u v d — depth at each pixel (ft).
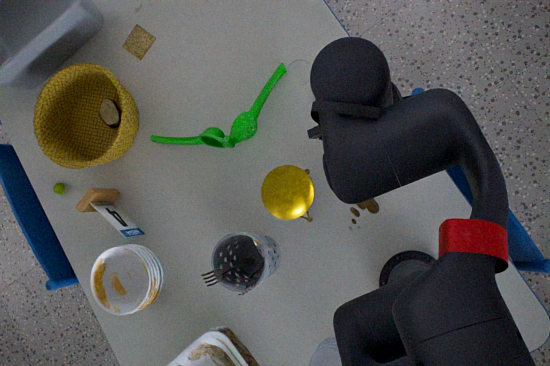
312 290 3.046
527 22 4.814
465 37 4.956
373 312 1.974
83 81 3.484
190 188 3.327
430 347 1.105
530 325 2.710
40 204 3.762
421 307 1.137
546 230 4.605
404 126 1.341
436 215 2.893
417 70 5.053
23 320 6.043
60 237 3.565
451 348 1.073
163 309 3.300
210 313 3.209
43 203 3.631
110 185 3.494
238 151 3.260
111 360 5.677
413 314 1.151
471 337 1.066
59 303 5.930
